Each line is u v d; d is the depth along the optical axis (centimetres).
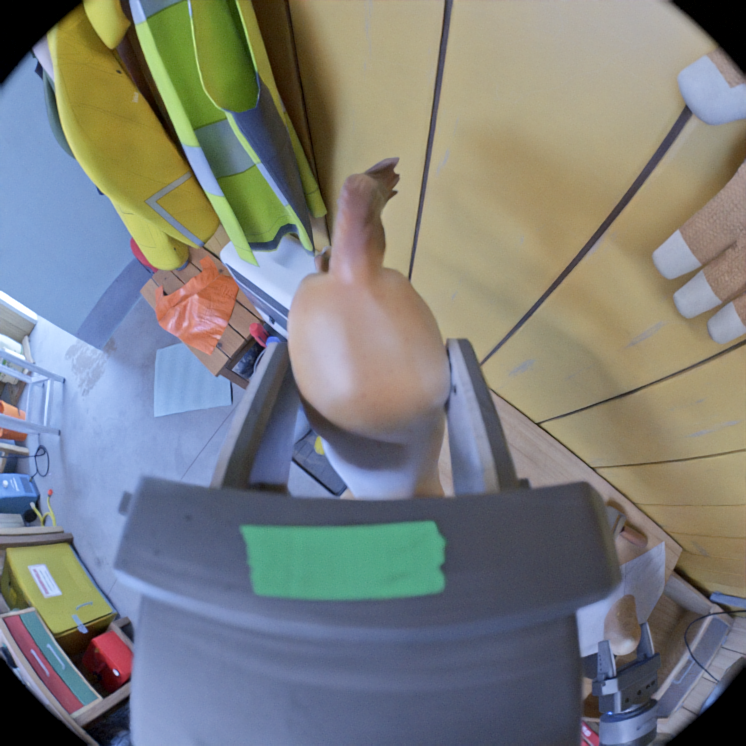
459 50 11.5
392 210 30.2
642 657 17.8
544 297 26.6
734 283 7.1
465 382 8.5
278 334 75.7
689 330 15.5
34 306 85.6
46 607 52.8
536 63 9.7
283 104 22.5
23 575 53.1
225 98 14.6
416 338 8.7
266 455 7.6
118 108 24.2
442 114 16.9
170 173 41.5
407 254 35.4
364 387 8.4
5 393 134.3
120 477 122.5
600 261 18.4
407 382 8.5
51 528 98.8
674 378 19.8
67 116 16.3
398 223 31.5
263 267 47.1
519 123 14.1
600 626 34.4
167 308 98.9
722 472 19.5
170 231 49.1
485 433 7.0
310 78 19.1
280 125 19.1
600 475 45.1
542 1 5.7
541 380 37.3
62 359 143.0
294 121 25.5
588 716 31.3
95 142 23.5
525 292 27.3
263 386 8.6
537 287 25.6
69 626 56.8
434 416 9.5
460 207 24.1
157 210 43.0
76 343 146.4
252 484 6.6
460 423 8.4
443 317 42.0
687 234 8.2
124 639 80.3
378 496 10.8
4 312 116.0
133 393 136.5
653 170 10.3
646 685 13.2
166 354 141.2
